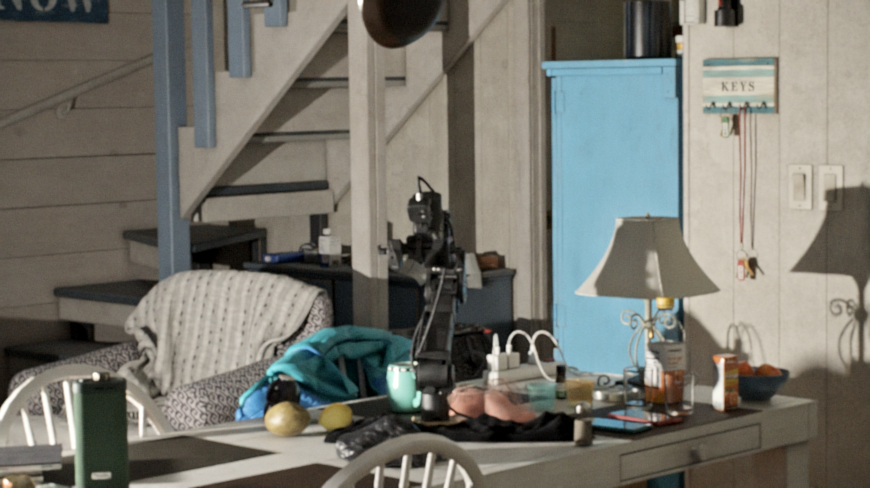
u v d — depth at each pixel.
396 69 7.455
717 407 4.212
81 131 7.992
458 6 7.270
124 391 3.416
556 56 10.078
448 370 4.052
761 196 4.958
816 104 4.822
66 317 7.912
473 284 7.020
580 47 10.211
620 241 4.469
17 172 7.784
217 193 7.444
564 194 5.435
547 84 7.148
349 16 6.602
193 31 7.144
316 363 4.420
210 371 6.278
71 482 3.539
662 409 4.236
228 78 7.081
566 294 5.455
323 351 4.454
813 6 4.809
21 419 5.926
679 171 5.152
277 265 7.460
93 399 3.399
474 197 7.335
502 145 7.214
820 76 4.808
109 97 8.083
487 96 7.251
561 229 5.452
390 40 4.407
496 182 7.249
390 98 7.563
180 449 3.844
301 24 6.777
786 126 4.889
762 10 4.917
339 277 7.223
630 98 5.244
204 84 7.120
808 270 4.872
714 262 5.077
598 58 10.320
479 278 7.046
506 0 7.128
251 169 7.573
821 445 4.881
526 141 7.106
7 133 7.742
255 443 3.910
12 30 7.736
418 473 3.586
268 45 6.910
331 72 7.216
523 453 3.765
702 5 5.032
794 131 4.873
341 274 7.196
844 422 4.829
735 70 4.970
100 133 8.060
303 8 6.764
